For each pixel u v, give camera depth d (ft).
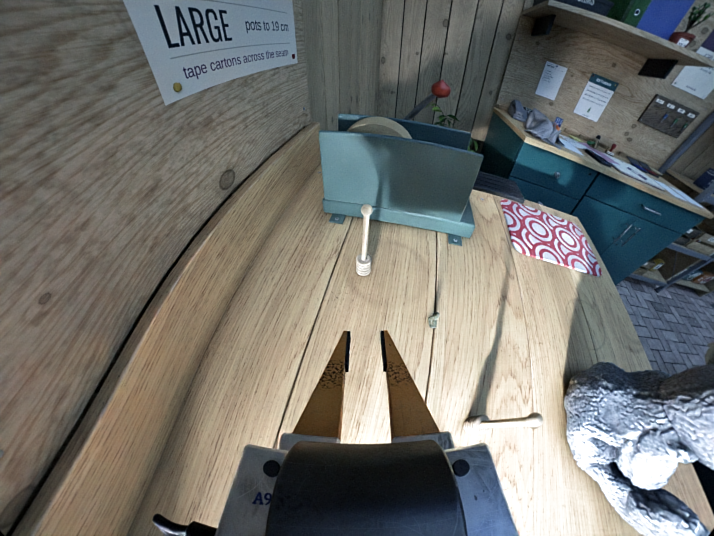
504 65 3.011
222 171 0.809
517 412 0.637
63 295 0.298
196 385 0.696
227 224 0.834
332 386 0.389
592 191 2.719
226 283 0.893
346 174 1.076
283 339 0.847
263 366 0.774
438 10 2.598
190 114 0.555
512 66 2.927
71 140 0.261
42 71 0.179
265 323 0.886
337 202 1.228
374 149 0.941
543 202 3.277
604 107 2.702
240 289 0.984
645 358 0.674
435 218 1.157
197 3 0.386
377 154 0.957
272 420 0.651
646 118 2.423
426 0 2.510
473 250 1.147
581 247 1.179
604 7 1.383
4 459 0.167
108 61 0.269
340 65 1.832
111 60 0.274
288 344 0.836
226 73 0.623
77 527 0.225
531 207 1.446
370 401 0.709
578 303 0.919
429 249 1.145
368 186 1.103
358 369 0.783
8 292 0.200
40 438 0.228
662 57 1.587
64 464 0.245
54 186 0.253
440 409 0.680
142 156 0.444
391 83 3.995
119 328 0.451
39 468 0.214
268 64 0.825
